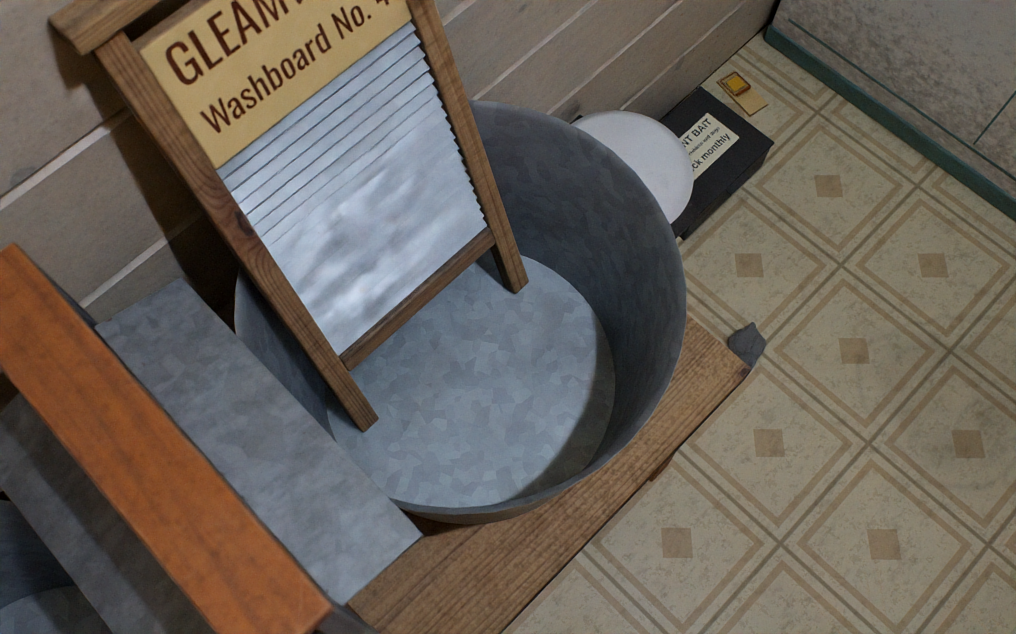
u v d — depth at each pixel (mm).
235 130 774
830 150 1789
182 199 908
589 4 1268
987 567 1480
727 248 1711
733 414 1587
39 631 1017
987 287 1670
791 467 1549
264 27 744
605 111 1439
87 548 731
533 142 1002
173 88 718
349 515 734
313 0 762
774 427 1577
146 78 696
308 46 780
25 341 648
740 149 1697
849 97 1817
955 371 1609
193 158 757
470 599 1025
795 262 1697
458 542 1050
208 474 608
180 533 593
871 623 1451
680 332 872
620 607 1468
